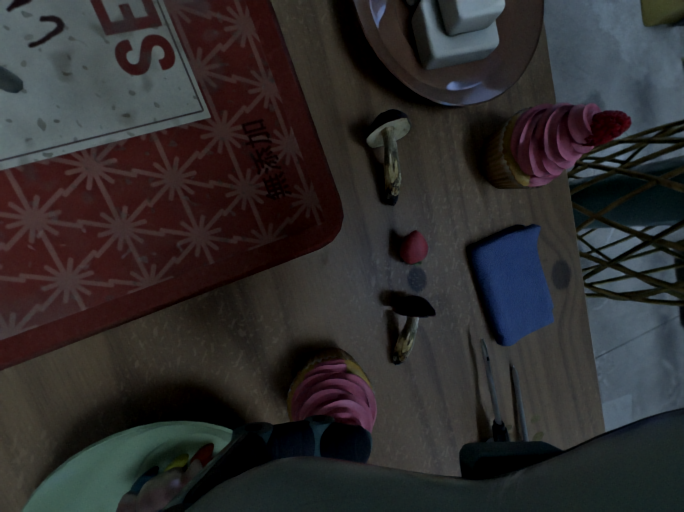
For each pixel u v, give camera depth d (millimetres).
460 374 211
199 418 139
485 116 198
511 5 182
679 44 1009
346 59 170
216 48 74
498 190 206
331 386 138
